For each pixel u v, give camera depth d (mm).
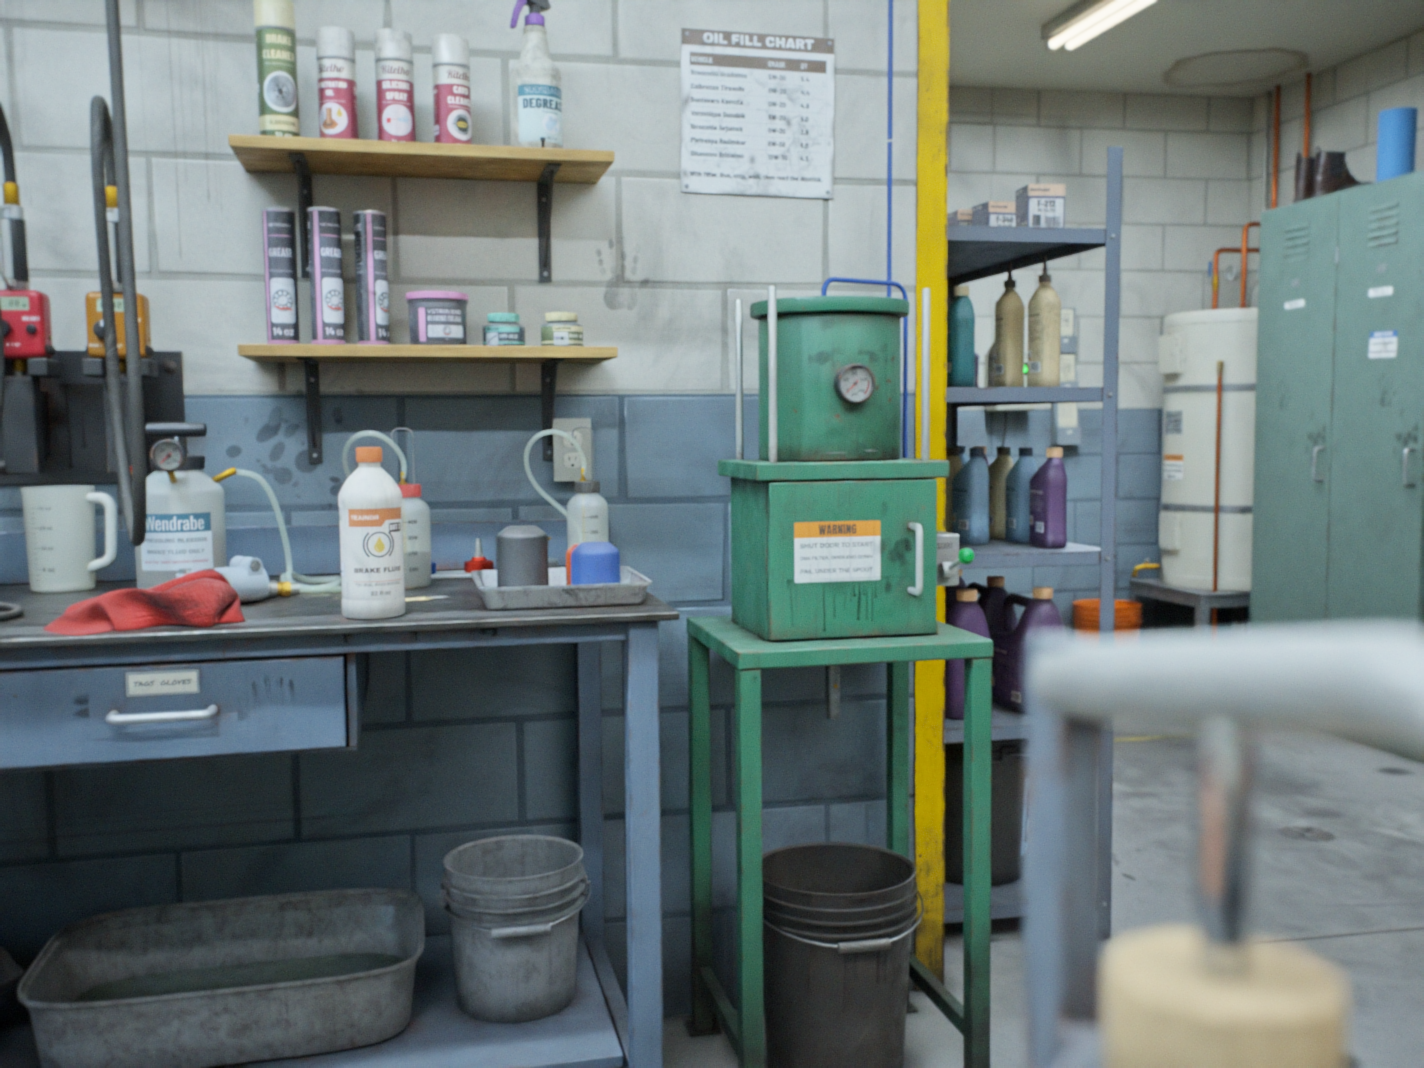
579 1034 2108
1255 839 3787
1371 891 3372
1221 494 5620
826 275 2631
